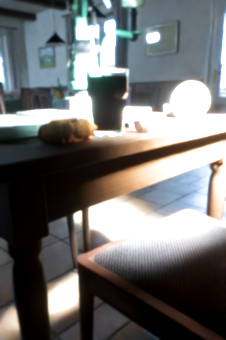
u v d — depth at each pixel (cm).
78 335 101.4
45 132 46.0
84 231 148.8
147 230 79.2
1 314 111.9
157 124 71.6
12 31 661.2
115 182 54.9
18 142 49.4
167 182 269.1
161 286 54.6
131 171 57.6
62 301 118.2
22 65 702.6
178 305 50.7
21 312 46.4
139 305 54.6
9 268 141.4
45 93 322.5
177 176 287.2
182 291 52.9
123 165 55.5
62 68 618.2
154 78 461.0
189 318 48.3
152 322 52.9
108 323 106.4
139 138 51.3
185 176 286.7
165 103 456.2
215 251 64.7
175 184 262.8
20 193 40.1
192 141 72.4
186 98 91.3
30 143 48.2
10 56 667.9
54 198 45.4
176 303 51.1
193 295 51.7
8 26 661.5
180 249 65.9
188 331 46.3
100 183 52.0
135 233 77.7
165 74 445.4
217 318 46.9
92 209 210.7
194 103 91.5
